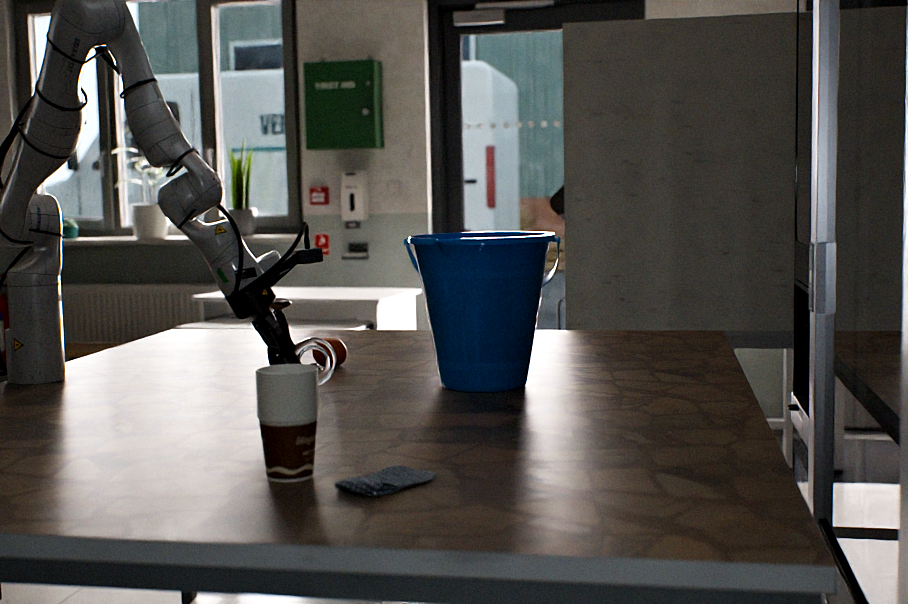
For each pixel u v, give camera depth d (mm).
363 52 5764
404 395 1864
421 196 5778
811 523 1126
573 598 1058
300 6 5804
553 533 1113
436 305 1869
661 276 3366
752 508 1182
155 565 1137
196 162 1847
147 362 2288
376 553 1081
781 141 3272
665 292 3367
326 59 5805
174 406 1814
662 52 3306
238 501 1253
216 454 1478
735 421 1606
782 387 5521
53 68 1843
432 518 1172
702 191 3327
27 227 2025
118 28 1834
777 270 3310
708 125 3306
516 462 1399
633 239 3374
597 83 3346
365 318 5383
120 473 1390
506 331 1848
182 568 1132
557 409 1720
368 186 5827
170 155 1836
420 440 1532
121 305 6044
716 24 3274
